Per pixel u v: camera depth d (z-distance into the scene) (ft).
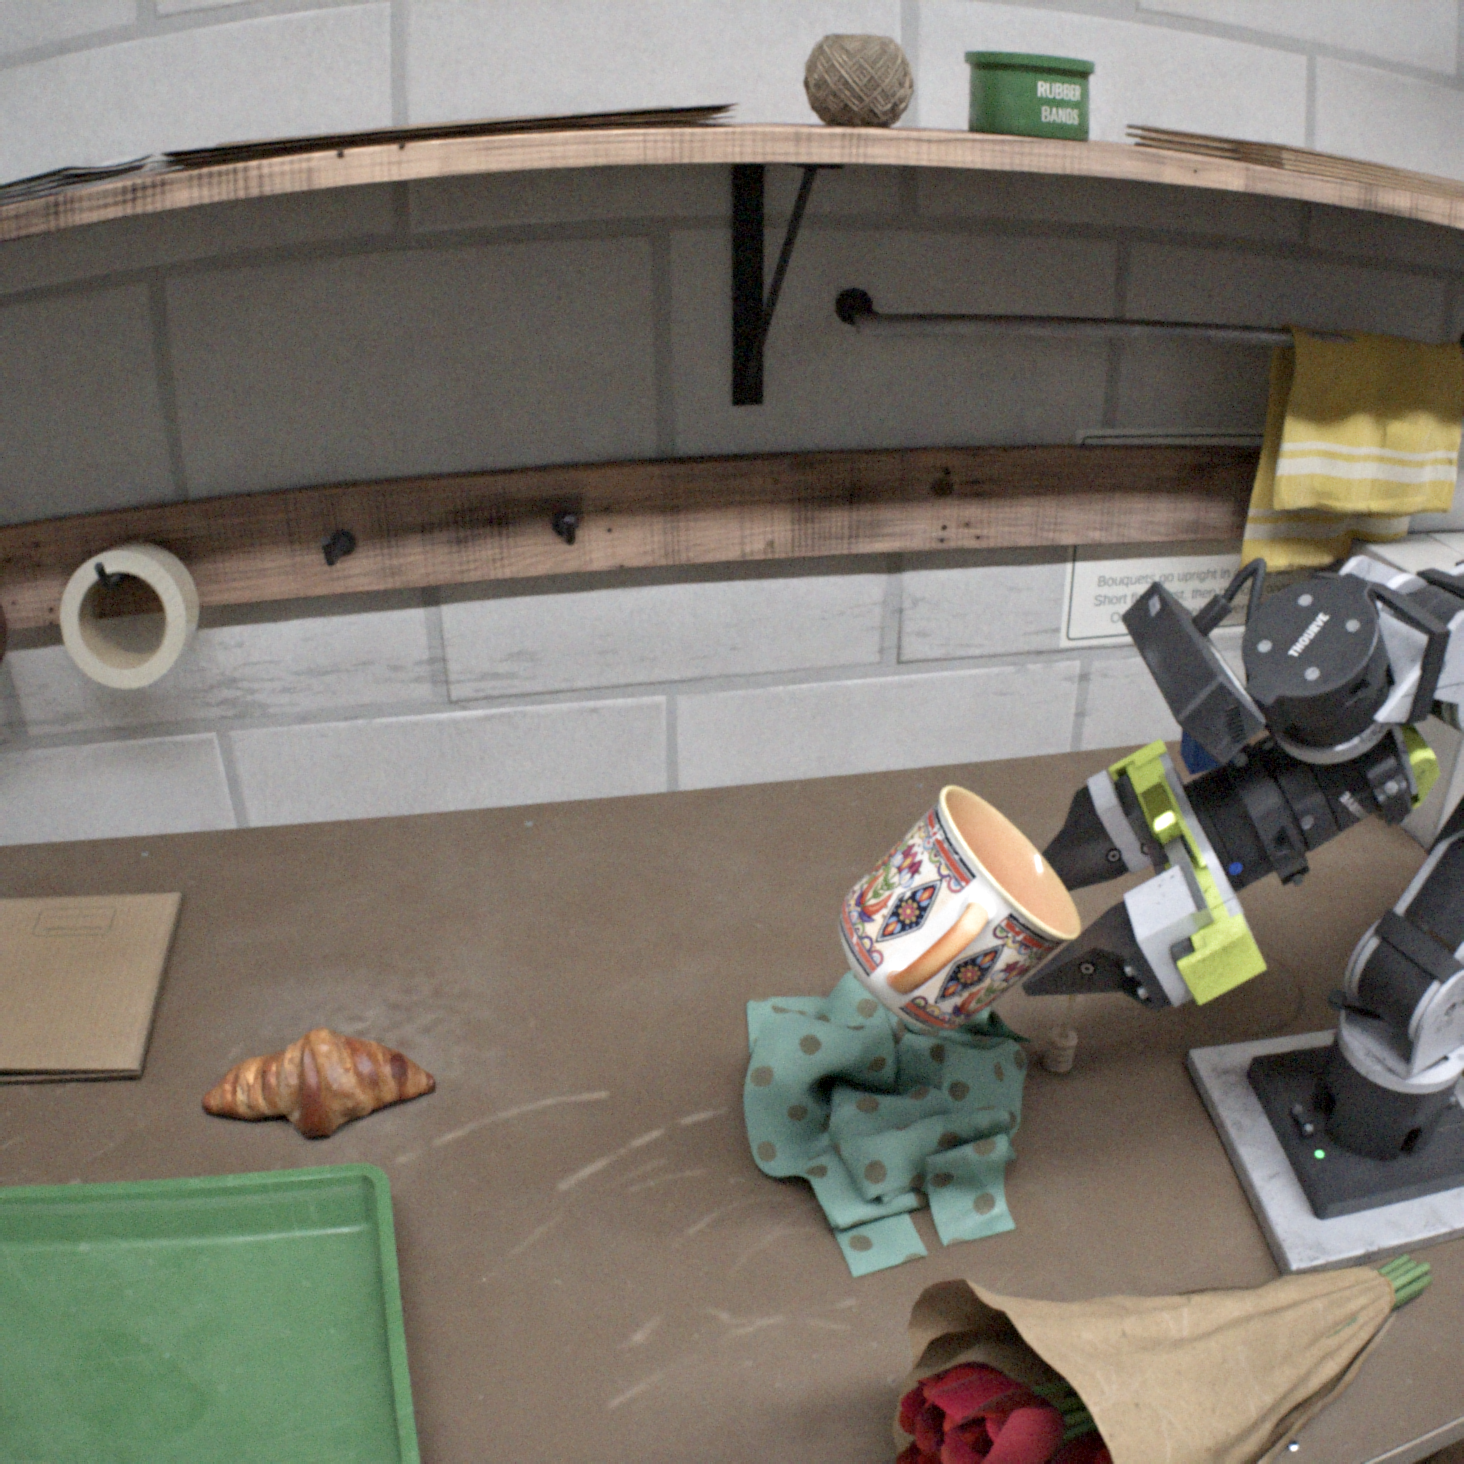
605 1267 2.251
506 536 3.318
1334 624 1.555
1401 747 1.634
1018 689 3.889
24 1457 1.693
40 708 3.351
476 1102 2.651
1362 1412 1.804
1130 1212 2.325
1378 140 3.225
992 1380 1.580
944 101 3.033
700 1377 2.022
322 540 2.916
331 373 3.099
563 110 2.895
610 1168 2.486
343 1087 2.510
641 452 3.351
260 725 3.512
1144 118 3.122
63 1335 1.961
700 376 3.281
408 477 3.252
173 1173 2.398
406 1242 2.286
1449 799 3.328
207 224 2.853
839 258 3.193
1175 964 1.629
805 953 3.124
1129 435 3.553
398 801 3.693
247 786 3.583
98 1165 2.393
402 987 2.995
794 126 2.501
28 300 2.835
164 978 2.983
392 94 2.802
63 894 3.288
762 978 3.039
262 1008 2.902
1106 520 3.597
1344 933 3.101
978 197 3.170
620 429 3.312
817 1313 2.149
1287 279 3.408
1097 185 3.198
